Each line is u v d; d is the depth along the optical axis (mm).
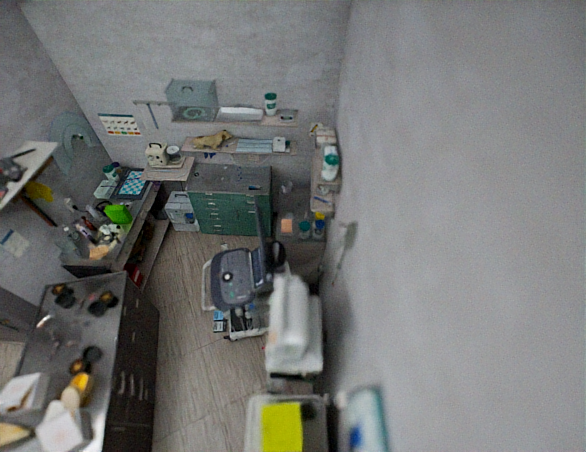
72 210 2677
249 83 2501
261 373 2717
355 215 1611
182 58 2362
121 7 2104
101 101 2710
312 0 2008
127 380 2129
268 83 2492
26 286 2292
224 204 3152
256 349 2853
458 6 669
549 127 417
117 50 2340
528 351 435
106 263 2605
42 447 1670
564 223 388
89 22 2193
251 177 3108
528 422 431
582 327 359
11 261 2160
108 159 3229
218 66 2398
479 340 543
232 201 3120
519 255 459
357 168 1612
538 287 423
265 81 2480
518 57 481
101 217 2866
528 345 436
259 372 2722
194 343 2882
